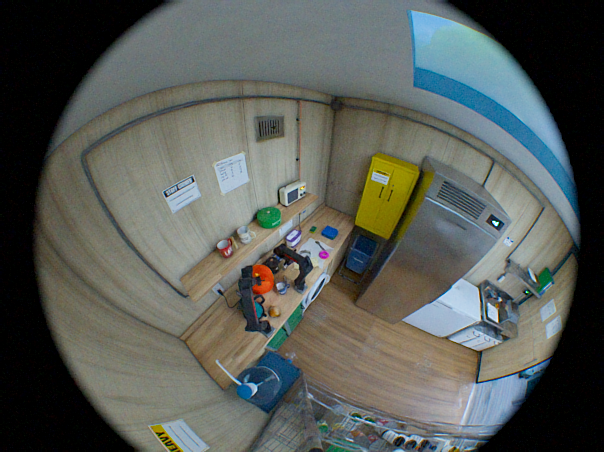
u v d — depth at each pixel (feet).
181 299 2.553
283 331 4.361
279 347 5.275
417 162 3.861
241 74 1.378
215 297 3.531
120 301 1.244
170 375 1.230
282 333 4.381
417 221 2.920
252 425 1.388
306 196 4.628
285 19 0.313
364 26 0.321
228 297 3.905
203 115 1.580
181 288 2.497
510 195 1.975
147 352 1.185
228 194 2.771
